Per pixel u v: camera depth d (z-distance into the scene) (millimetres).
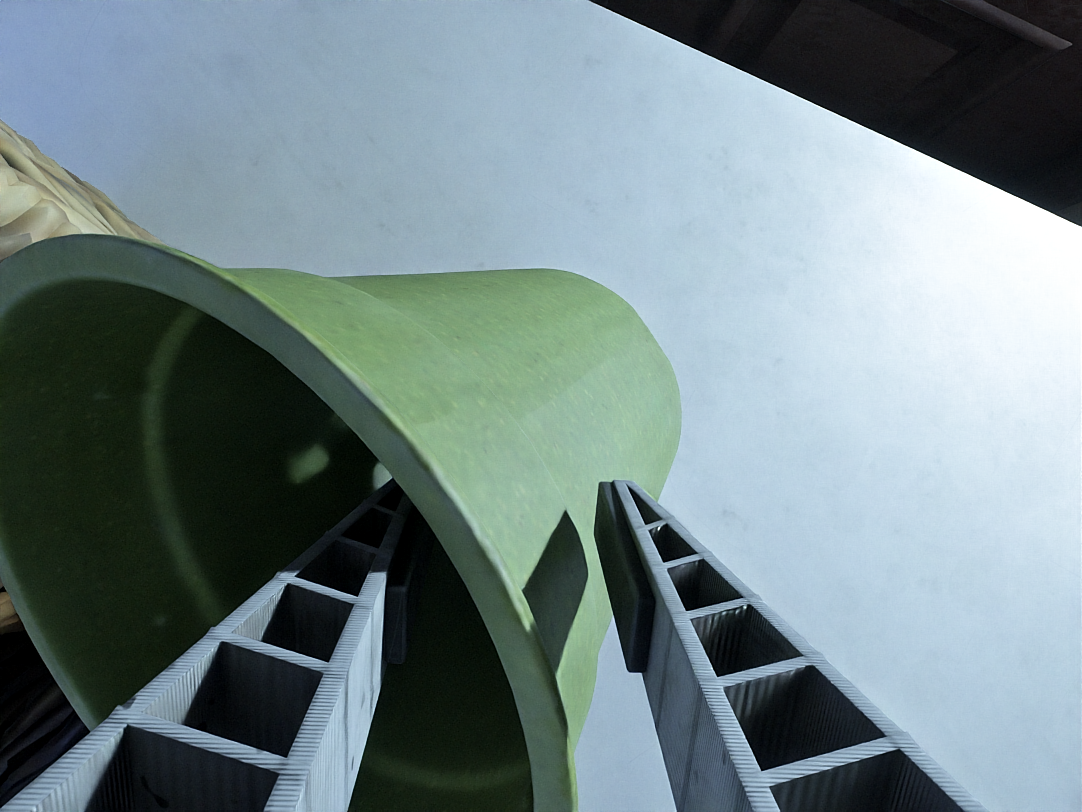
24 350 106
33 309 96
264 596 60
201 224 373
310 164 382
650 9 707
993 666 417
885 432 416
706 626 64
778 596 402
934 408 421
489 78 397
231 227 375
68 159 366
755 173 414
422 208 388
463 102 394
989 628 418
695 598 76
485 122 395
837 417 413
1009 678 418
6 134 230
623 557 77
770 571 403
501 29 399
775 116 417
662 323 402
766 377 408
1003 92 647
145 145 371
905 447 417
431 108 392
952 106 690
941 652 413
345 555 72
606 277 399
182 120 374
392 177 387
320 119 384
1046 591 424
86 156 367
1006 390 427
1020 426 427
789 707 57
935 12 599
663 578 70
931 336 423
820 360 413
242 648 53
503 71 398
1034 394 430
